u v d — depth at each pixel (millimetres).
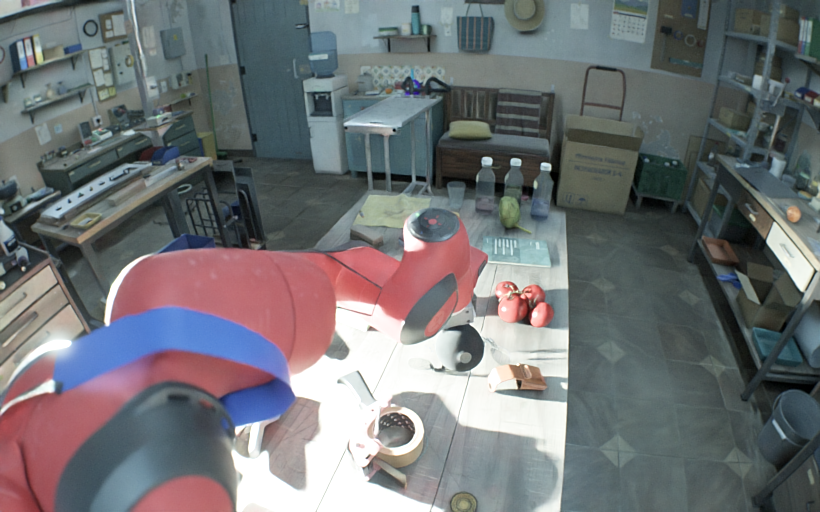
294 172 3979
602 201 3026
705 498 1149
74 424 147
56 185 2499
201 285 223
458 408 759
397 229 1360
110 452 135
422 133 3275
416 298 481
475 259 637
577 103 3160
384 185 3593
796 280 1202
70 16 2350
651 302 2134
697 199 2857
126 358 177
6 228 1210
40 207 2246
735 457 1262
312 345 298
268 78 3877
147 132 2012
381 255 540
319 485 623
